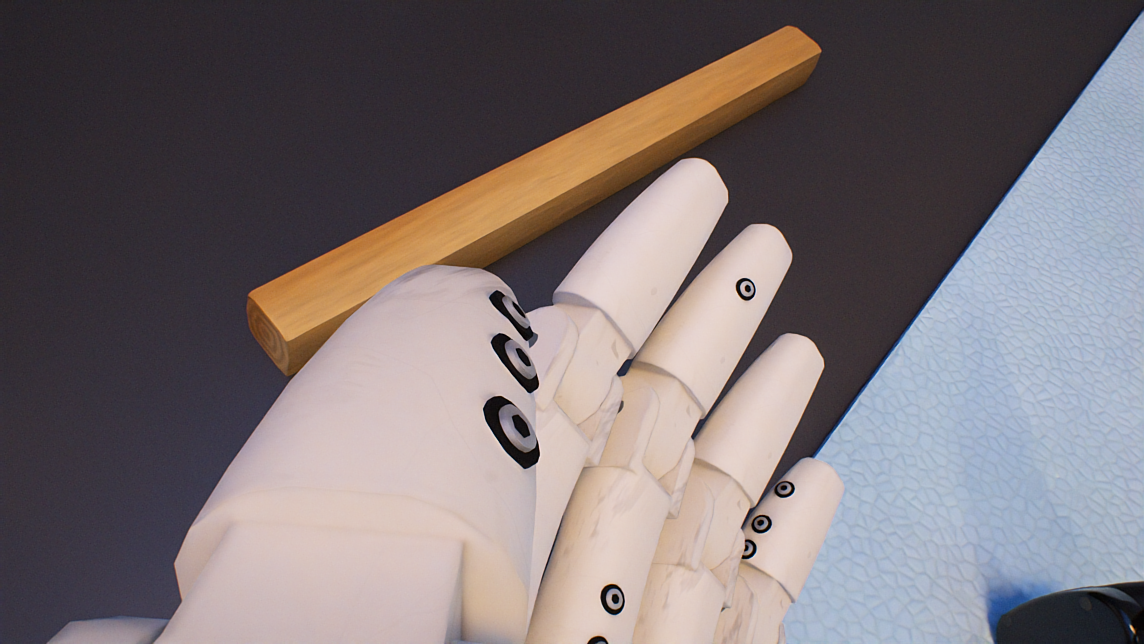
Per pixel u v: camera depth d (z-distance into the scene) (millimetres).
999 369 198
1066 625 142
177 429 157
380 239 174
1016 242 225
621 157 202
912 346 197
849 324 203
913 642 157
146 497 149
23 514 144
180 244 180
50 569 140
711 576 112
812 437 183
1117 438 193
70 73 201
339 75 218
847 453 177
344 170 200
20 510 144
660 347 113
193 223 184
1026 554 172
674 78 243
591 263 101
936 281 217
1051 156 249
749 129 237
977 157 249
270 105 207
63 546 142
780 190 225
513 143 216
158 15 218
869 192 231
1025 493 180
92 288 170
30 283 168
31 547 141
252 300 162
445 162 208
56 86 198
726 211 217
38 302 166
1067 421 193
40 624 135
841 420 182
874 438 181
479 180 189
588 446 93
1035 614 149
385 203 197
